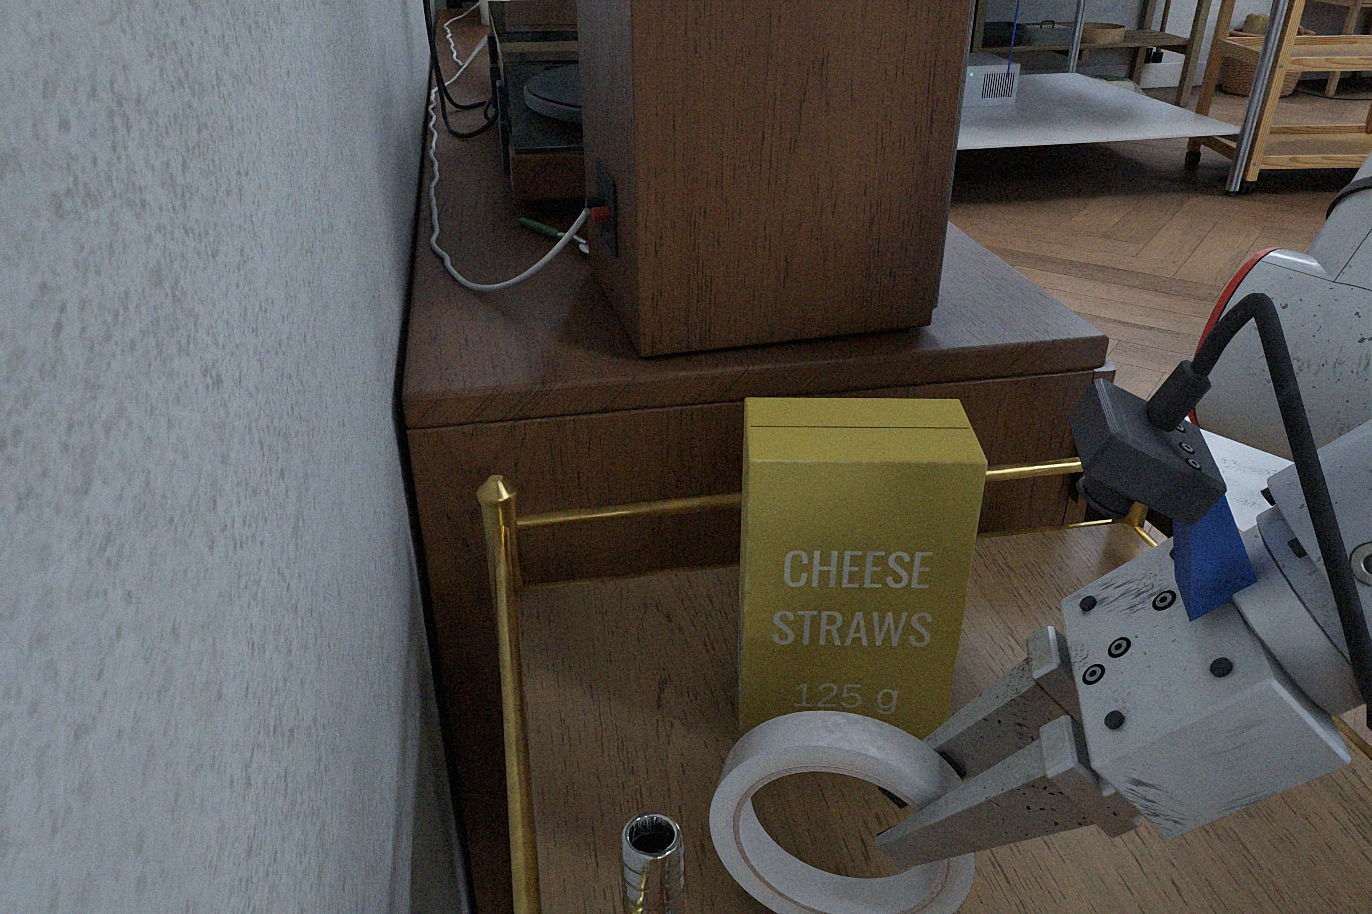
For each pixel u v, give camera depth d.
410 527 0.687
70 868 0.156
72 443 0.170
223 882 0.227
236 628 0.255
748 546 0.463
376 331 0.603
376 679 0.474
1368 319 0.384
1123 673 0.334
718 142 0.616
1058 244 3.403
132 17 0.223
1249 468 0.893
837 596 0.476
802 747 0.385
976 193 3.925
